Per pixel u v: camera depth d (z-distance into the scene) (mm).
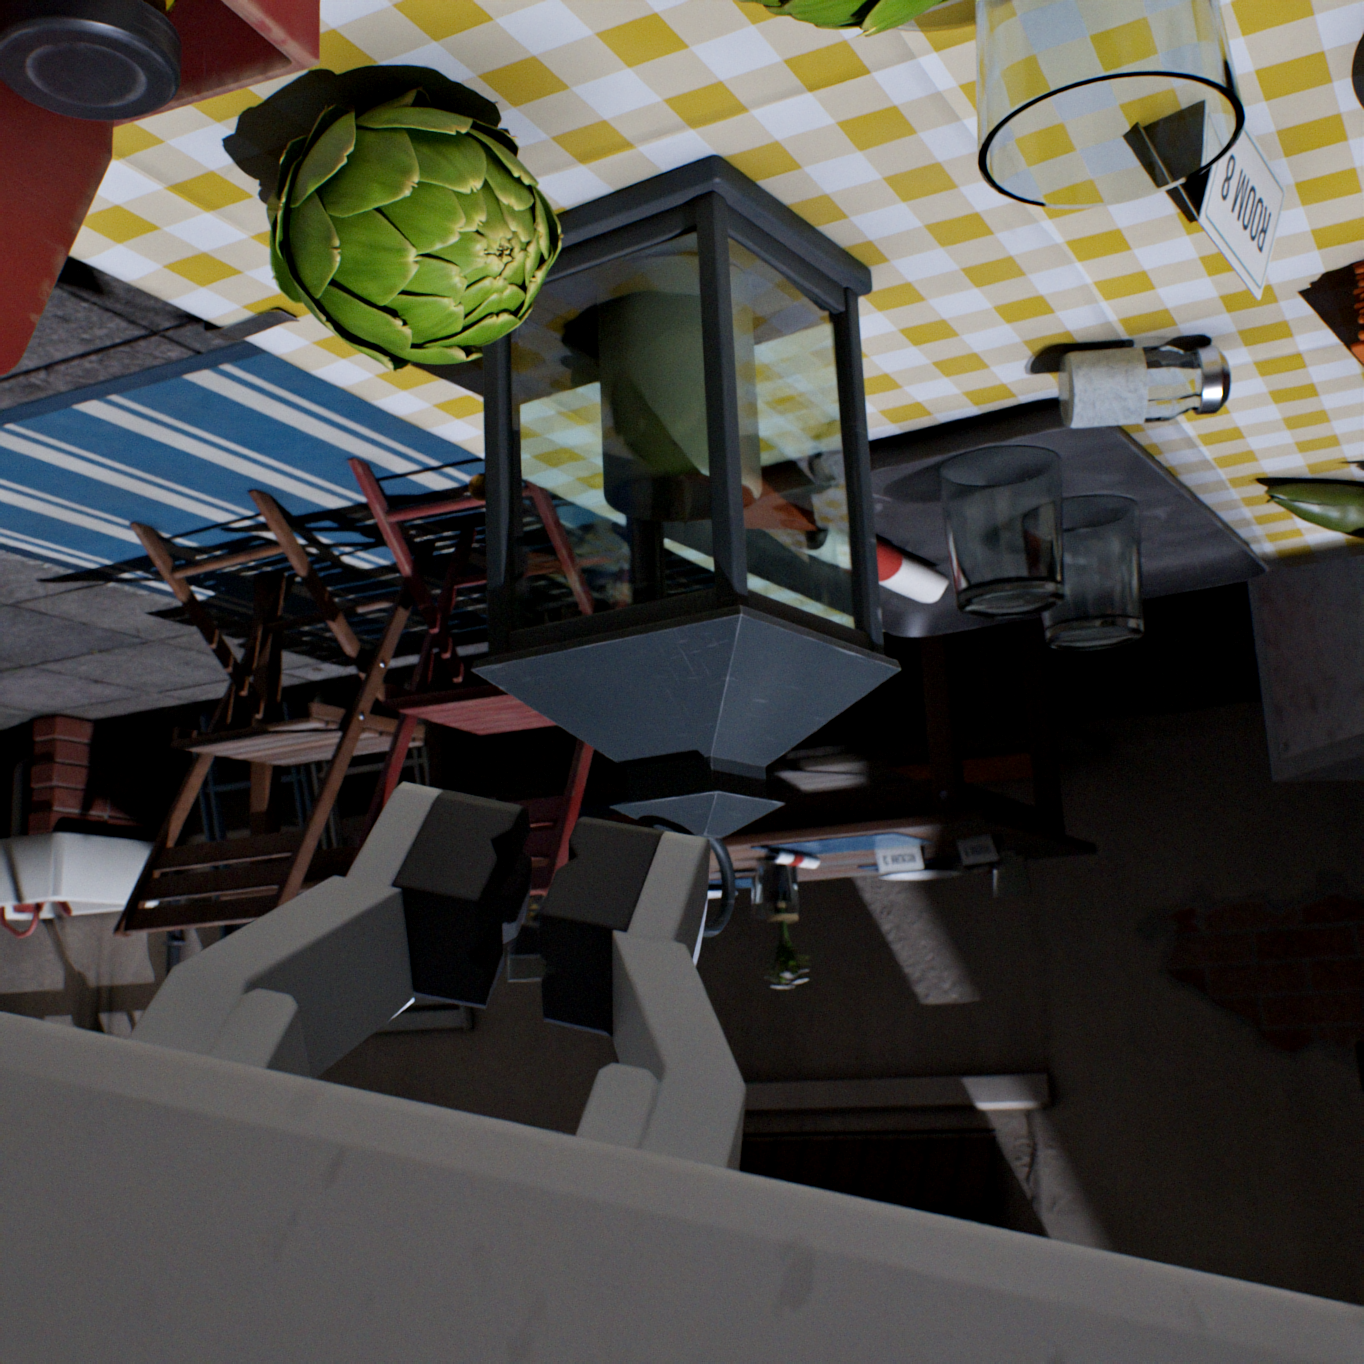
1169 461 1067
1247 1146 3815
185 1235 132
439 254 578
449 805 183
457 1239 132
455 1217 133
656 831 182
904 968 4269
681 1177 138
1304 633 1680
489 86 616
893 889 4322
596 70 609
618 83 618
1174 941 3973
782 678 676
